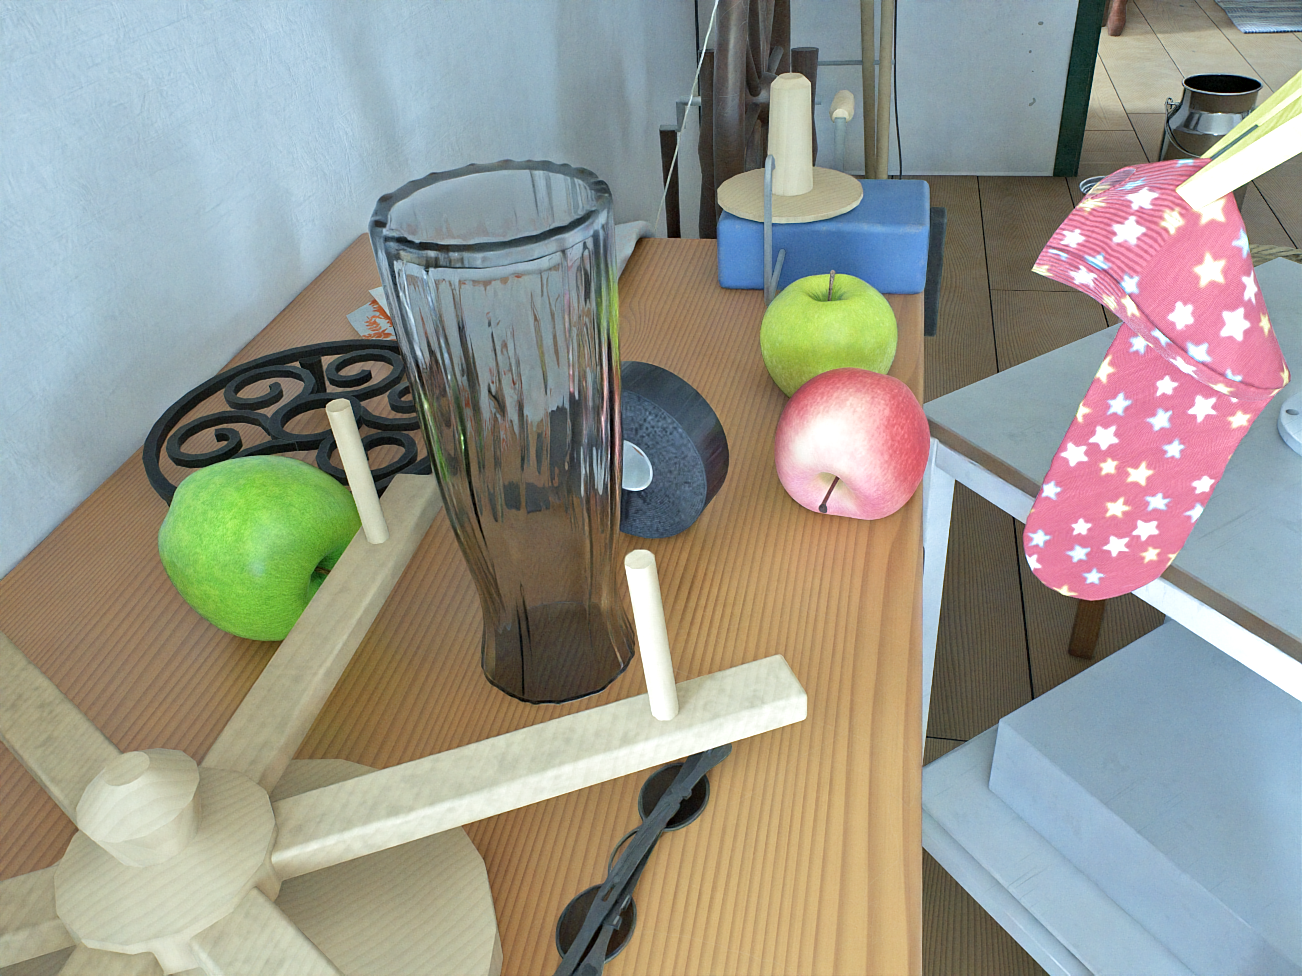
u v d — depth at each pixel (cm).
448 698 46.0
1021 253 267.9
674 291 76.8
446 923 35.3
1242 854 92.3
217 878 30.1
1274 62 382.0
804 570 51.3
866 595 49.6
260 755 34.6
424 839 38.0
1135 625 160.7
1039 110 299.4
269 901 30.3
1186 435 47.6
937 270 79.0
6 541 55.6
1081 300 245.7
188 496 46.2
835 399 50.9
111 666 48.9
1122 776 99.5
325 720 45.4
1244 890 89.6
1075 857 103.1
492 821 40.7
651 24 189.7
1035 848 105.7
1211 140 259.8
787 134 72.4
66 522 58.3
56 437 58.5
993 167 310.4
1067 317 239.6
